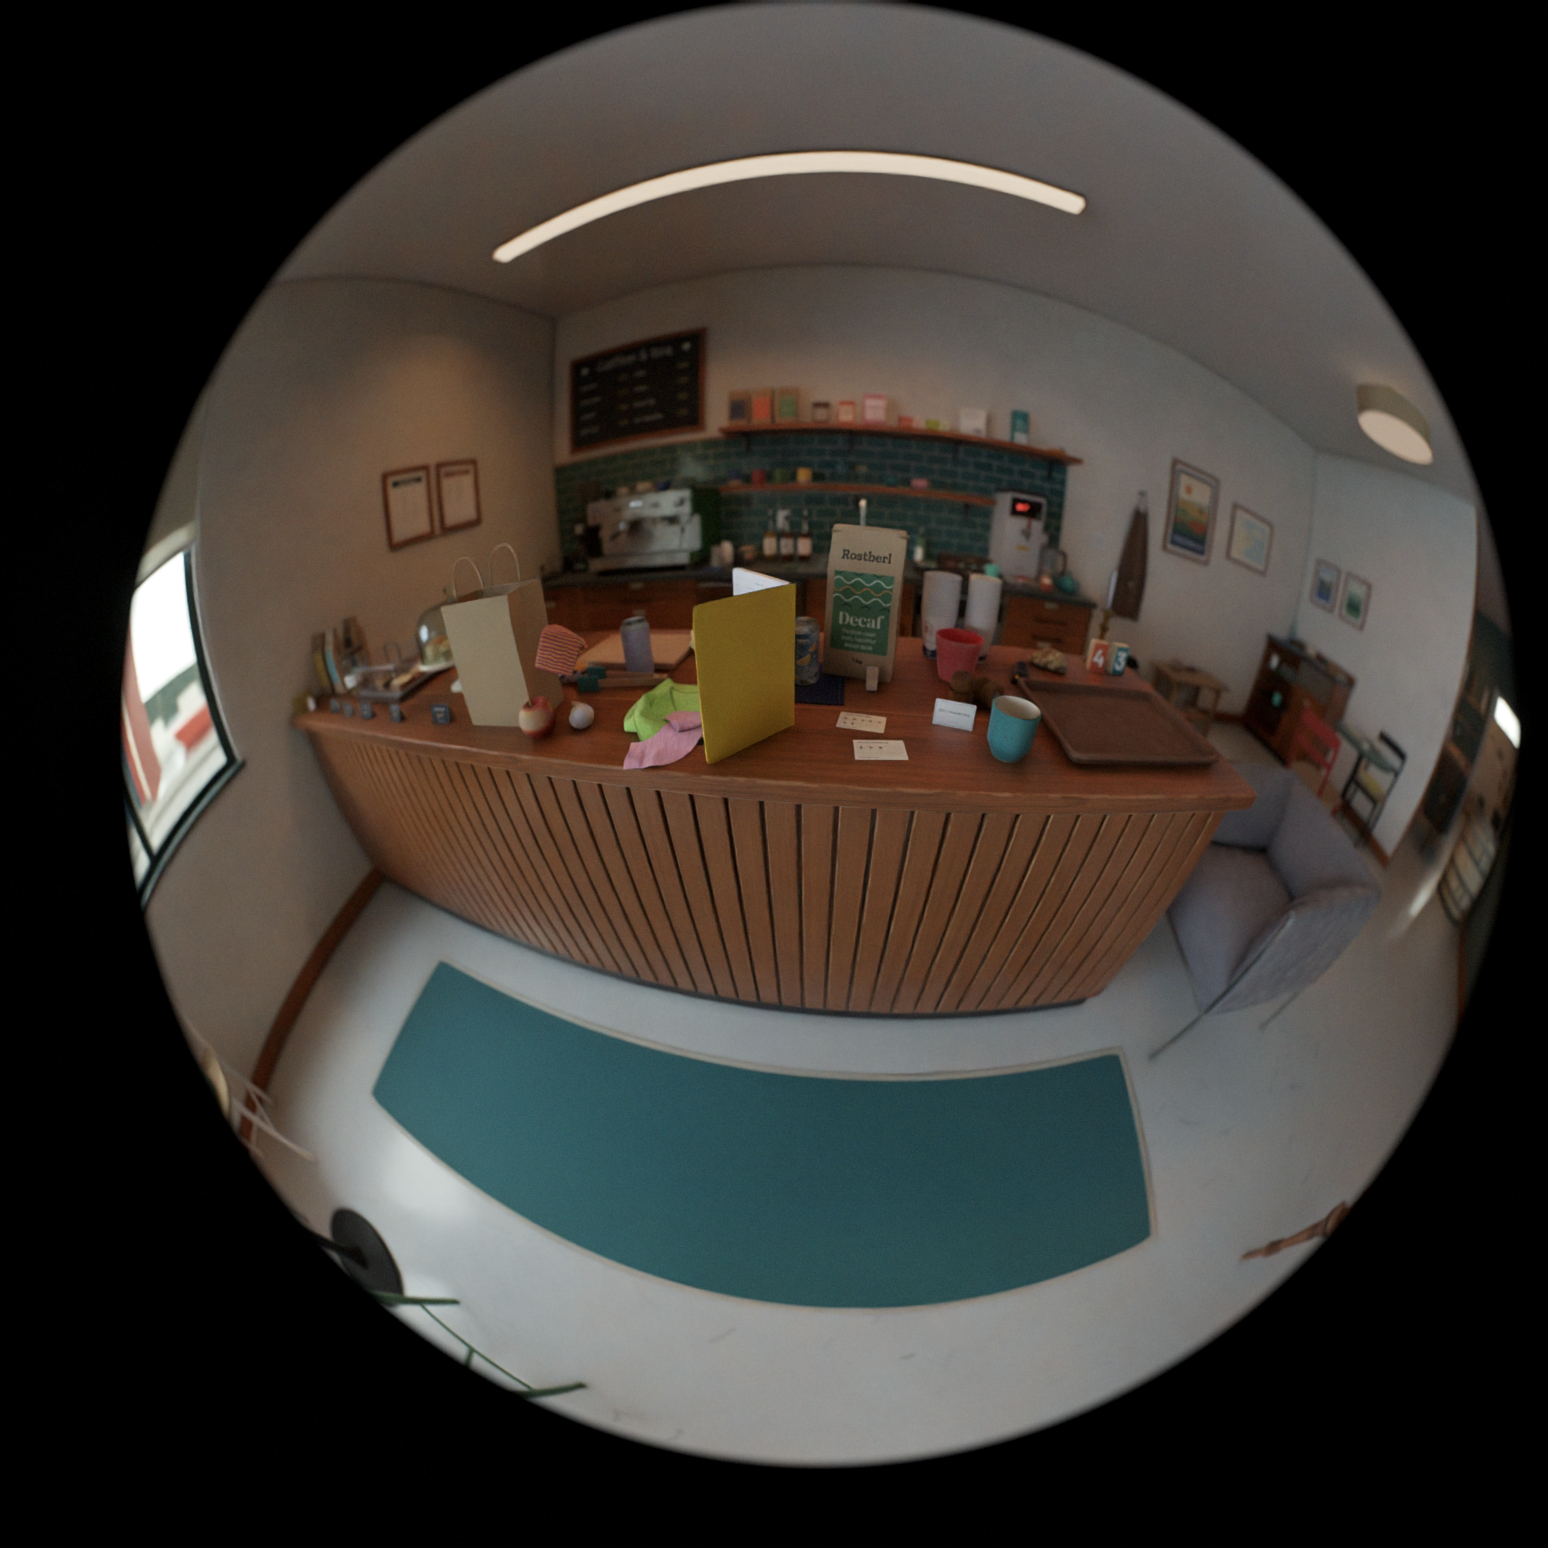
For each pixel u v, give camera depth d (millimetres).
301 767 823
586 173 495
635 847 791
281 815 687
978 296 1668
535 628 714
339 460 735
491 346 1368
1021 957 884
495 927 1121
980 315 1740
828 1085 949
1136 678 1027
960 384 2005
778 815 711
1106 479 2140
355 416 716
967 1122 824
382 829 990
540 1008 1029
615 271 1409
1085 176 422
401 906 1194
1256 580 2183
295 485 535
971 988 962
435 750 679
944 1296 382
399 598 1351
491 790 772
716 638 570
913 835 709
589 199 679
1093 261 1014
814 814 703
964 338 1842
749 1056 1019
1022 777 633
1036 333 1734
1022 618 2122
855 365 2016
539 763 654
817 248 1471
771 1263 495
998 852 716
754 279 1728
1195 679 2422
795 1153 774
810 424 2035
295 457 473
